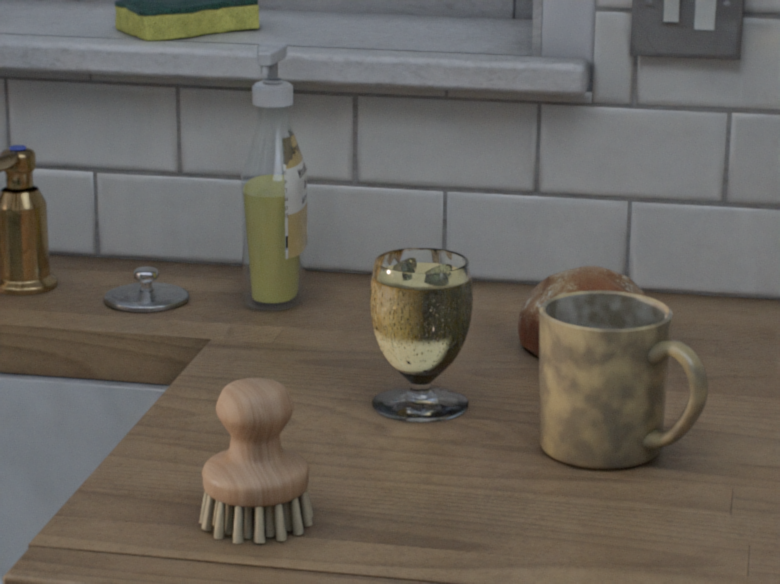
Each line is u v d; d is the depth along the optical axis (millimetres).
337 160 1659
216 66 1624
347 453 1298
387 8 1792
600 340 1241
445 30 1713
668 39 1565
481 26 1734
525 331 1483
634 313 1312
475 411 1373
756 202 1600
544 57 1596
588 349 1245
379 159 1651
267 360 1472
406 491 1238
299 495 1171
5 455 1572
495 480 1256
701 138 1594
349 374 1444
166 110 1675
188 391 1408
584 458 1269
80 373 1550
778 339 1526
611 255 1636
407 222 1662
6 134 1711
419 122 1635
